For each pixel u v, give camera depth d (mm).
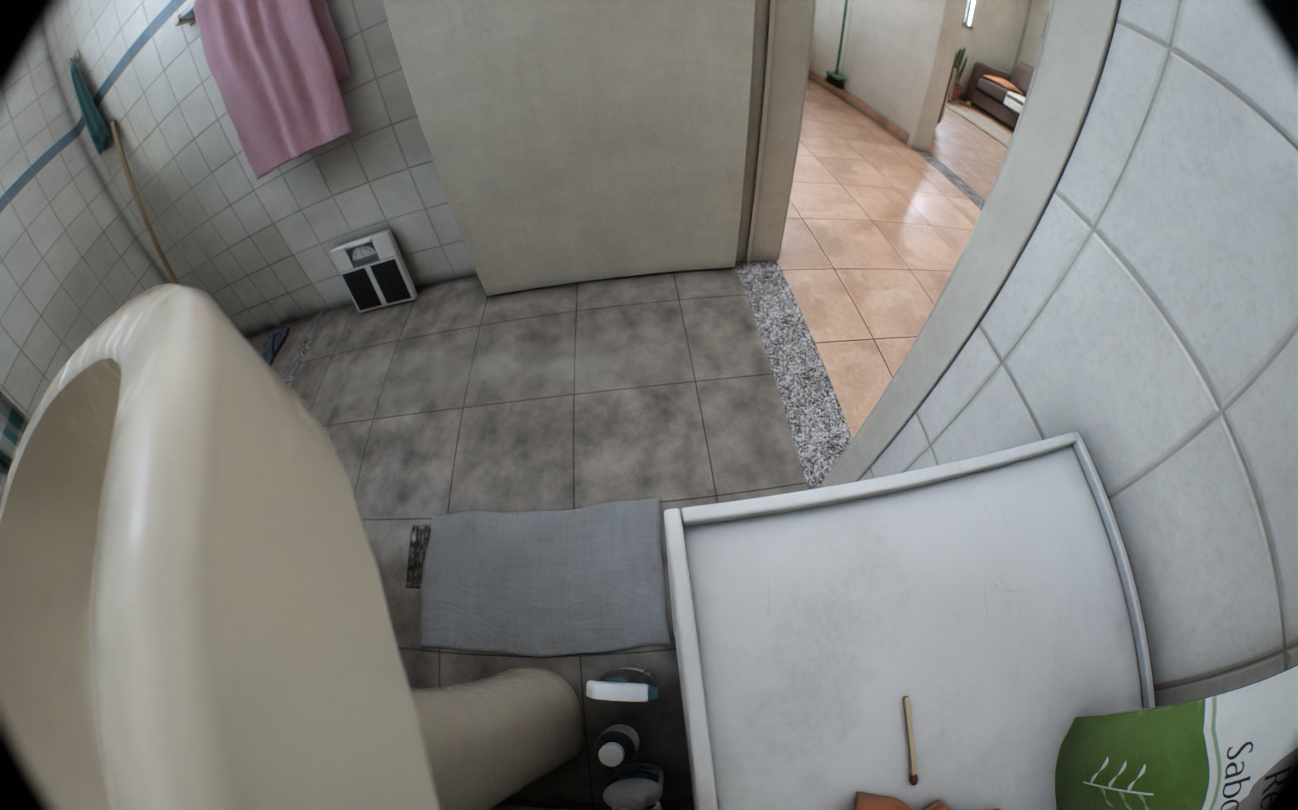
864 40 1981
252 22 367
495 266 1150
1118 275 149
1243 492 58
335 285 1231
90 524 98
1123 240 137
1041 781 92
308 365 1155
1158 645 101
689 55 709
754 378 1023
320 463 66
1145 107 78
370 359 1140
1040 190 196
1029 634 142
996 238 260
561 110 795
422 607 733
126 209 564
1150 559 127
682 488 874
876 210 1499
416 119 839
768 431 940
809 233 1385
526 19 595
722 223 1113
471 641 698
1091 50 93
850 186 1616
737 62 724
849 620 163
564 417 985
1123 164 115
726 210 1077
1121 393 161
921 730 128
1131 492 151
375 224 1078
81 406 69
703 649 162
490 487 891
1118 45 71
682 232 1131
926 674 143
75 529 84
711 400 993
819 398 984
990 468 194
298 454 58
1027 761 103
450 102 721
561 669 678
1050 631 139
